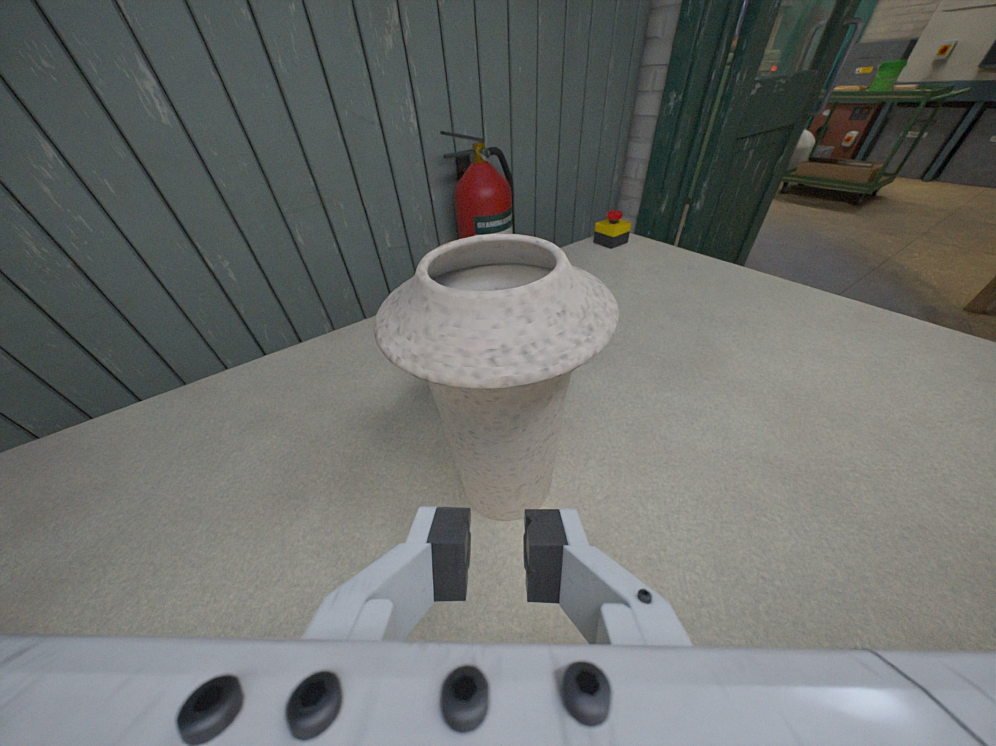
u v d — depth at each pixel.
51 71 0.537
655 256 0.885
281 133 0.722
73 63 0.546
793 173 3.621
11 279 0.626
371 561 0.368
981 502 0.374
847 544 0.351
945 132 3.466
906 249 2.525
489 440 0.280
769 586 0.328
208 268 0.777
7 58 0.512
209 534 0.402
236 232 0.768
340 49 0.704
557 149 1.107
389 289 1.044
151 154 0.639
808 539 0.357
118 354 0.765
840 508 0.378
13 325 0.656
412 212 0.958
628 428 0.479
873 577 0.328
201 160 0.681
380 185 0.877
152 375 0.821
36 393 0.725
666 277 0.797
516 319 0.205
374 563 0.075
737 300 0.705
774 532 0.364
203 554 0.385
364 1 0.687
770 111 1.237
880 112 3.951
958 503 0.374
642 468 0.431
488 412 0.252
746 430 0.464
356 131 0.791
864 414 0.471
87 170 0.608
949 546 0.344
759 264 2.495
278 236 0.815
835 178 3.317
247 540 0.394
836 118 4.098
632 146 1.252
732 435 0.459
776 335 0.612
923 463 0.412
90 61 0.552
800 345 0.587
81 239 0.646
